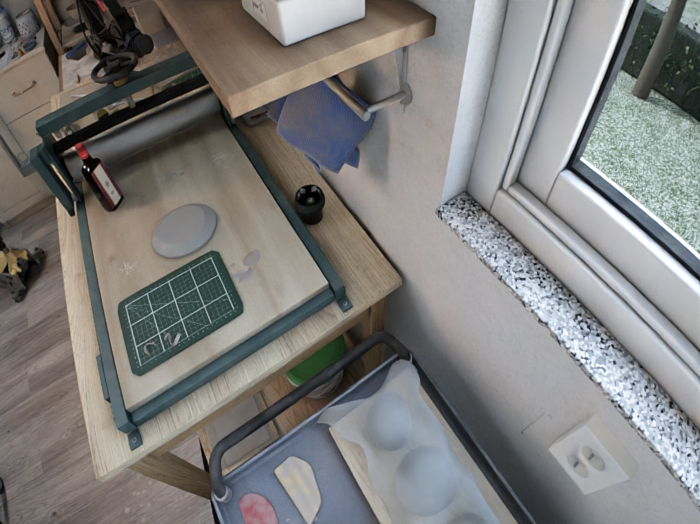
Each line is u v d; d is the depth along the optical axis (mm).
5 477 1336
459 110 478
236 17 454
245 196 921
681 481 361
